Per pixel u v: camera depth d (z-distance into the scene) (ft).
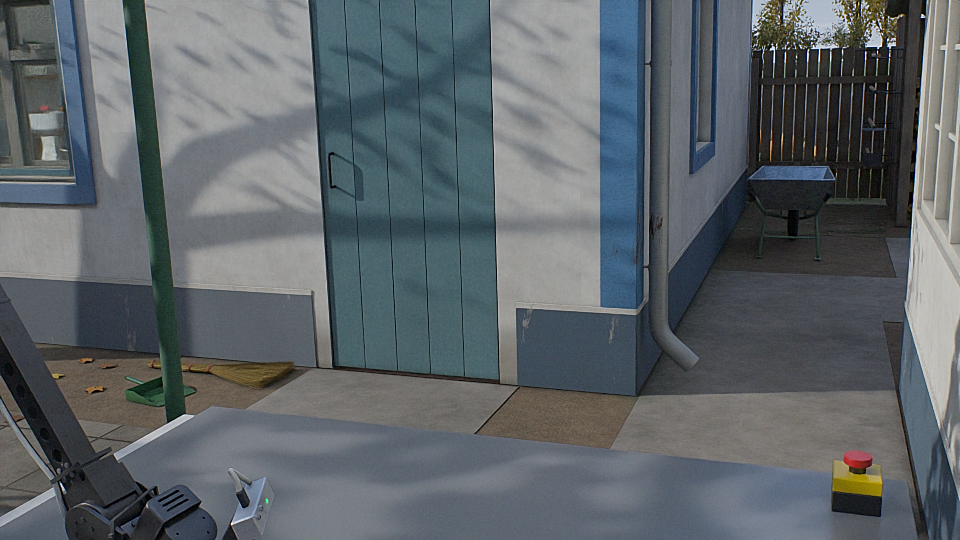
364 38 14.502
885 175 31.415
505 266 14.472
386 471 5.255
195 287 16.482
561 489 4.970
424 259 14.951
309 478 5.194
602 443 12.496
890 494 4.804
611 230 13.782
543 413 13.626
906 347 13.313
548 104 13.715
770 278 21.427
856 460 4.598
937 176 11.208
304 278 15.722
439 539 4.483
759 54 31.936
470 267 14.714
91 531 3.285
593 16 13.235
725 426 12.913
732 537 4.421
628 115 13.349
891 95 30.847
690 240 19.151
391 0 14.226
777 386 14.415
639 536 4.456
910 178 29.463
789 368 15.228
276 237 15.737
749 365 15.434
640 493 4.897
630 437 12.633
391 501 4.890
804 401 13.758
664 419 13.229
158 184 6.721
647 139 14.172
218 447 5.660
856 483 4.573
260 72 15.184
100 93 16.315
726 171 25.613
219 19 15.231
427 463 5.344
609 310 14.042
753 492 4.871
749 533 4.453
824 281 20.993
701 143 21.302
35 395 3.368
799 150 32.153
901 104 26.886
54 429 3.359
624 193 13.603
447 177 14.526
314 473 5.256
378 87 14.595
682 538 4.425
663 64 13.360
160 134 16.078
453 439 5.676
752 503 4.751
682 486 4.963
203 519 3.266
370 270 15.318
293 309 15.904
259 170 15.575
